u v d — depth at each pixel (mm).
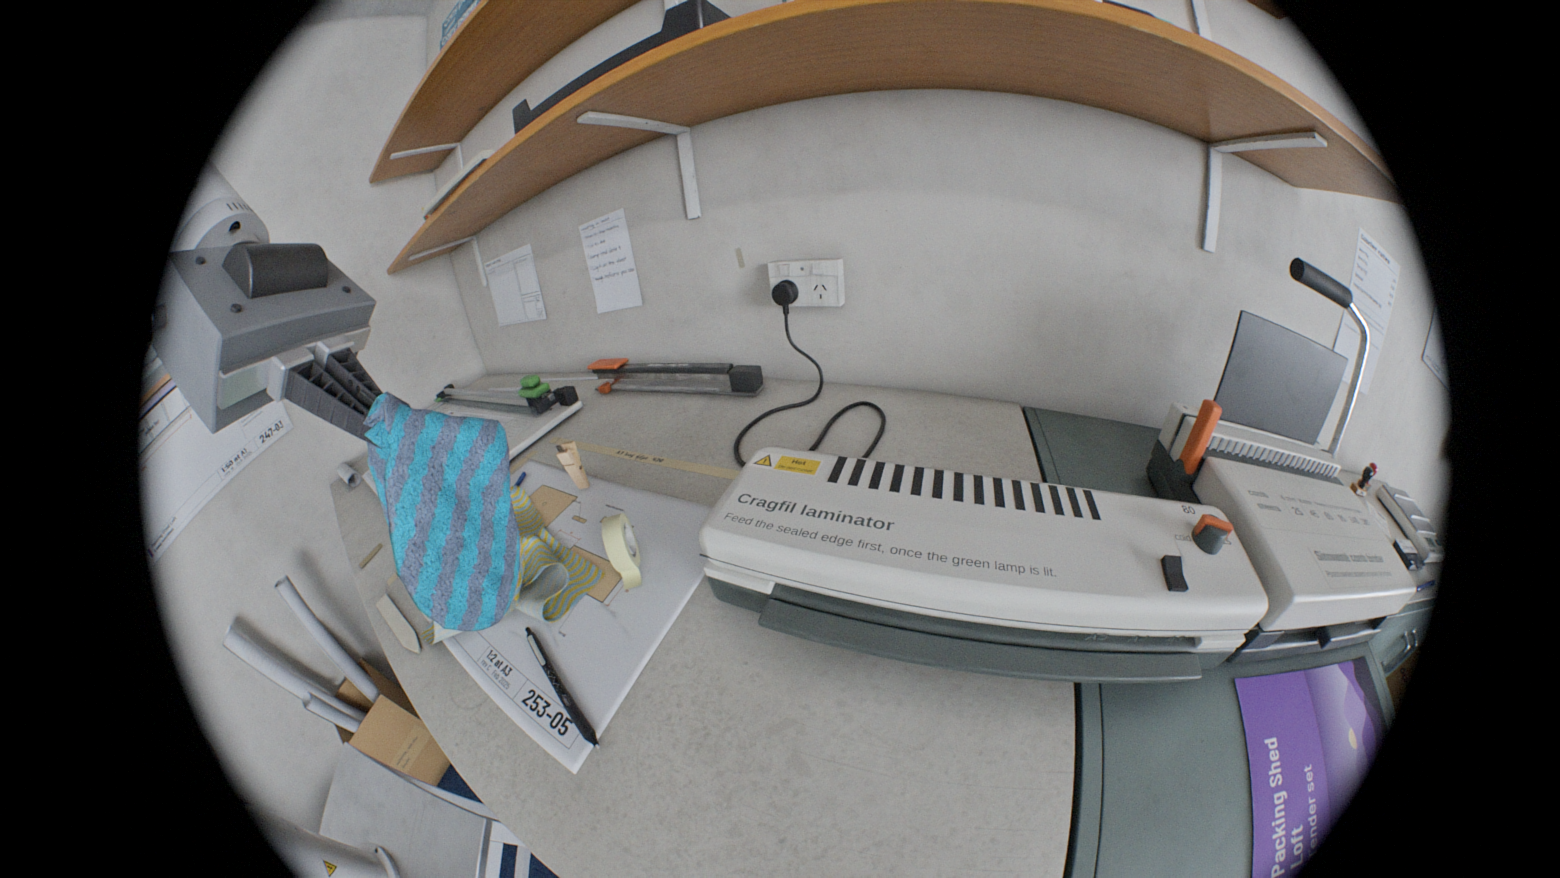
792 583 246
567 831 136
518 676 235
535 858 481
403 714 554
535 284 778
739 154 482
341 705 415
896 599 219
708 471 469
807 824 155
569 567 342
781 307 620
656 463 494
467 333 995
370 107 321
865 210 481
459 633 262
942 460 446
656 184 549
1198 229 279
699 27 200
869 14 173
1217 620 133
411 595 104
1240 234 239
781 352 670
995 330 512
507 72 381
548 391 653
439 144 515
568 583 324
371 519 419
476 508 148
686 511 408
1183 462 263
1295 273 141
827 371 660
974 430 495
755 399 629
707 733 210
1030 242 419
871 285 546
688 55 227
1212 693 140
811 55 258
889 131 399
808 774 184
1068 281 425
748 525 255
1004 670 190
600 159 525
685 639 276
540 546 345
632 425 596
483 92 407
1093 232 369
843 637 229
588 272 708
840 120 409
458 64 267
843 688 235
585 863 119
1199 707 138
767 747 201
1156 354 412
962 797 155
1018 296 470
